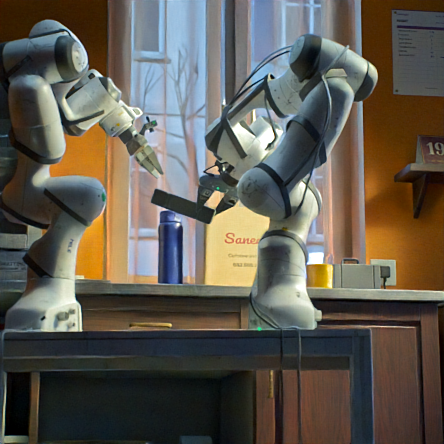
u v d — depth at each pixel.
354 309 3.226
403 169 3.836
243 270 3.363
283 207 2.717
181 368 2.911
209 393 3.693
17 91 2.702
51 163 2.761
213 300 3.168
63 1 3.864
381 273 3.834
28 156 2.741
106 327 3.114
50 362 2.943
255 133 3.121
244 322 3.170
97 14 3.875
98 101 3.133
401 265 3.883
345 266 3.595
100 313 3.118
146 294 3.130
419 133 3.980
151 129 3.285
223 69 4.046
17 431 3.579
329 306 3.216
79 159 3.775
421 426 3.202
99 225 3.745
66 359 2.941
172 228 3.385
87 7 3.874
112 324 3.118
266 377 3.152
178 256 3.378
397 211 3.916
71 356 2.536
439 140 3.883
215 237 3.368
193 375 3.563
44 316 2.651
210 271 3.347
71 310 2.729
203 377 3.651
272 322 2.576
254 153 3.050
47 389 3.616
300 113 2.725
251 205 2.689
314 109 2.700
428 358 3.234
